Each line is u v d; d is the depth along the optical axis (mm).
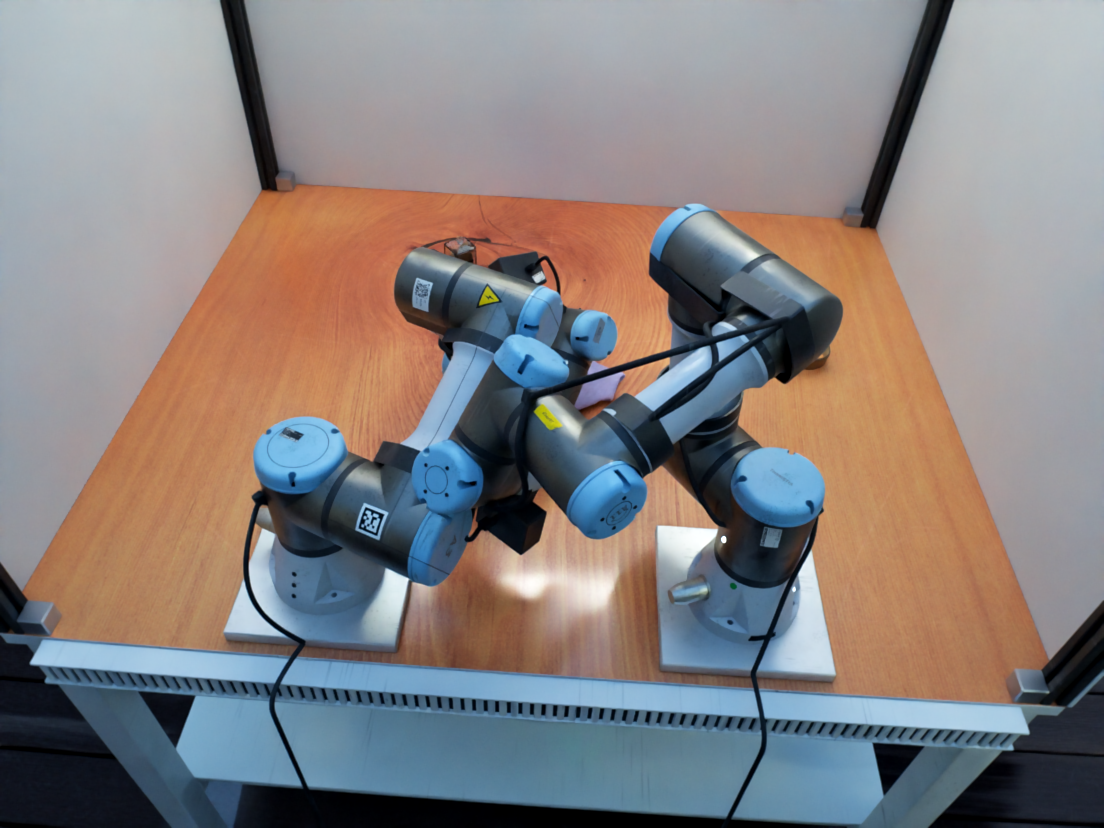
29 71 897
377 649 907
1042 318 994
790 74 1414
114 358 1111
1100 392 875
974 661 931
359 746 1363
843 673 915
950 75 1289
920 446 1169
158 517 1029
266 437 829
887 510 1084
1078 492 902
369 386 1213
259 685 891
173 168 1237
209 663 896
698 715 887
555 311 867
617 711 887
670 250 732
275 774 1325
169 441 1120
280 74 1461
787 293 659
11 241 889
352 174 1591
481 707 898
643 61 1412
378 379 1224
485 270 871
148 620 927
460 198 1596
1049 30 1014
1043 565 958
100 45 1026
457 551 829
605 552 1019
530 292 845
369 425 1157
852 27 1354
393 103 1488
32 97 905
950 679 914
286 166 1586
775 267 678
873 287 1441
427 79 1454
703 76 1424
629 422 633
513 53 1415
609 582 988
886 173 1505
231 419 1154
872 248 1529
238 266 1411
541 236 1512
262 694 906
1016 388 1043
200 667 893
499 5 1361
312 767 1335
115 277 1100
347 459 829
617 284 1416
